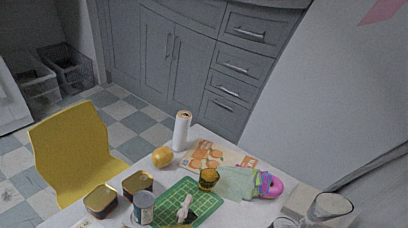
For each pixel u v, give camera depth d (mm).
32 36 2444
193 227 697
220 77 1630
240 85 1563
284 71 1255
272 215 732
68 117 965
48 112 2303
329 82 1181
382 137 1190
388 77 1109
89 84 2527
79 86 2465
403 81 1102
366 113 1172
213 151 892
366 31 1092
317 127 1287
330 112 1226
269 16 1323
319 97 1222
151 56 1970
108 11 2065
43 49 2474
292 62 1222
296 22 1276
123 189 728
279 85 1296
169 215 720
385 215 709
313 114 1268
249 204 755
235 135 1816
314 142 1333
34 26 2425
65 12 2392
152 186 751
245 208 745
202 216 720
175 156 880
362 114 1179
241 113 1672
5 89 1851
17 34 2374
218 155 880
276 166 1579
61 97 2463
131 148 2023
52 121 922
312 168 1420
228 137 1875
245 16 1389
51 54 2617
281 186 752
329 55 1150
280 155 1512
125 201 753
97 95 2501
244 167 837
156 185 795
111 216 718
